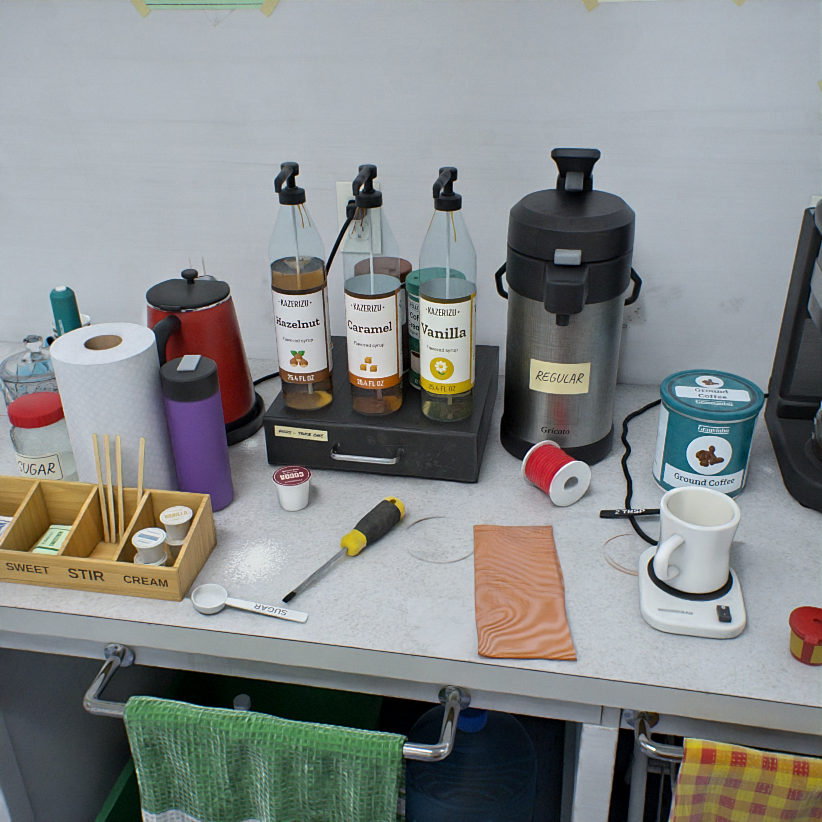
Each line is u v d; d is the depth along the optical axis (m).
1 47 1.438
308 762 0.972
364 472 1.287
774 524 1.165
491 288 1.475
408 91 1.352
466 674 0.973
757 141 1.296
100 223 1.551
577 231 1.117
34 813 1.367
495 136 1.359
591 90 1.304
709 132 1.302
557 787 1.760
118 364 1.087
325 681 1.047
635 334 1.467
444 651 0.977
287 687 1.793
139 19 1.376
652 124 1.311
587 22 1.264
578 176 1.169
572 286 1.083
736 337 1.438
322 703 1.793
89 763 1.517
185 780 1.035
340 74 1.359
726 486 1.191
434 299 1.155
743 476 1.204
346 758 0.961
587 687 0.950
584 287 1.092
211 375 1.126
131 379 1.105
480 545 1.130
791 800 0.917
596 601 1.042
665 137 1.316
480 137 1.364
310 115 1.396
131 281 1.594
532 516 1.188
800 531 1.151
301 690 1.790
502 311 1.491
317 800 1.002
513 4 1.270
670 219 1.370
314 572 1.077
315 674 1.045
